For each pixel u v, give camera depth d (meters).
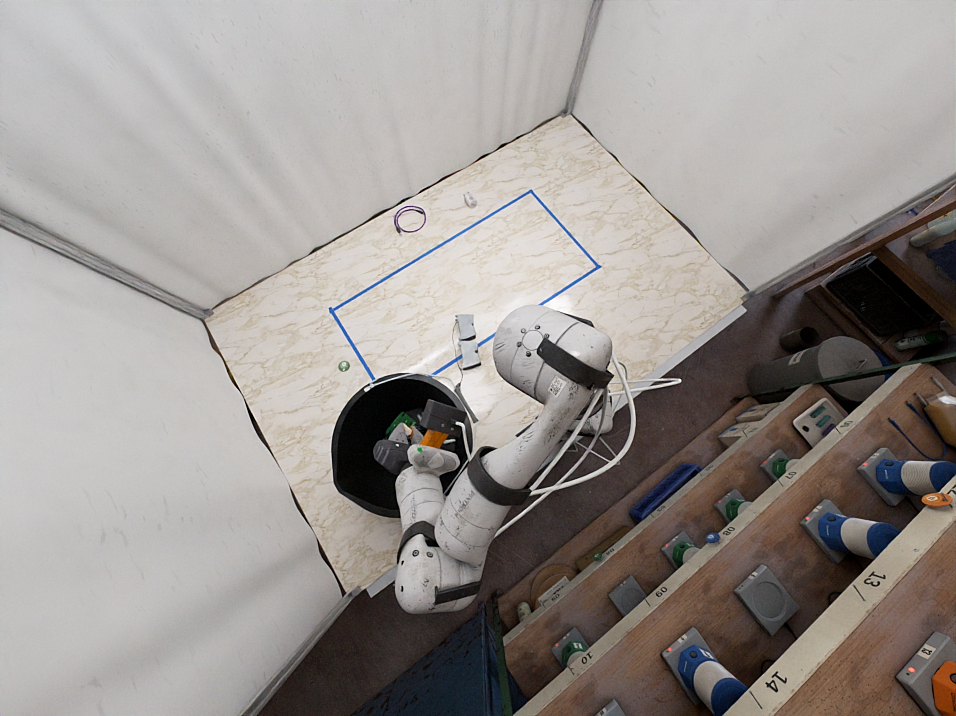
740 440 1.319
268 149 0.817
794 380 1.527
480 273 1.158
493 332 1.101
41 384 0.530
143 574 0.497
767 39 0.755
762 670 0.798
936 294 1.415
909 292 1.741
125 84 0.594
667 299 1.138
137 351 0.763
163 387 0.761
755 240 1.031
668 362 1.082
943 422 0.923
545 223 1.214
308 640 0.662
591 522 1.622
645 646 0.813
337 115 0.856
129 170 0.696
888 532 0.750
